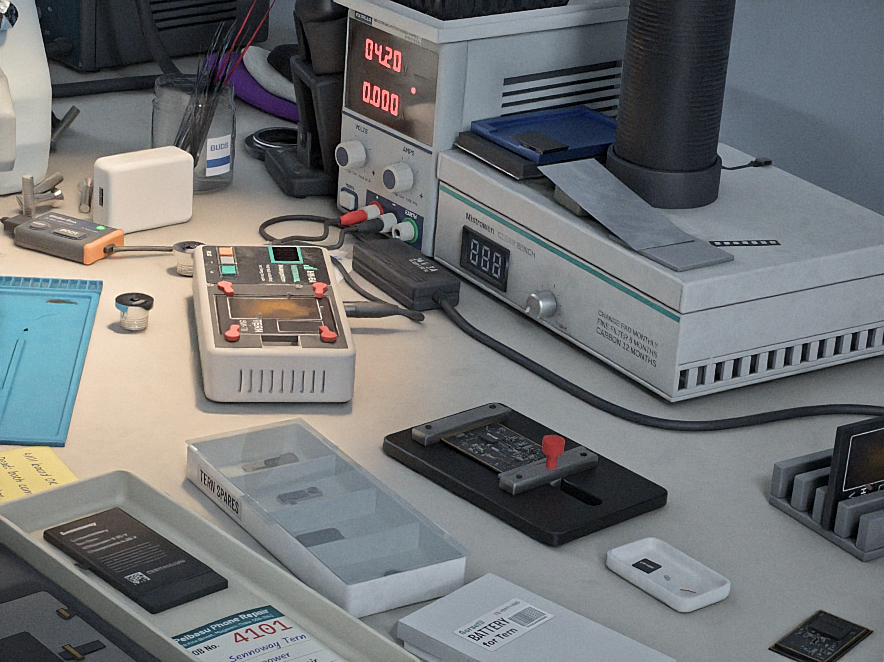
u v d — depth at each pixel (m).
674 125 1.401
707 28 1.380
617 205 1.383
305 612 1.067
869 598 1.139
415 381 1.348
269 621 1.065
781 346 1.367
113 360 1.344
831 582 1.152
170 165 1.543
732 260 1.340
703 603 1.115
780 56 1.604
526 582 1.129
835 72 1.567
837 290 1.377
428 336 1.414
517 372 1.371
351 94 1.566
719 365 1.381
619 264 1.348
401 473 1.232
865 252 1.376
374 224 1.535
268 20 1.989
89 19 1.856
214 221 1.577
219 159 1.618
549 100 1.550
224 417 1.282
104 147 1.709
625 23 1.571
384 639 1.025
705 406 1.345
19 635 1.034
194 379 1.327
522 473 1.205
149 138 1.737
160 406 1.290
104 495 1.162
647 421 1.310
